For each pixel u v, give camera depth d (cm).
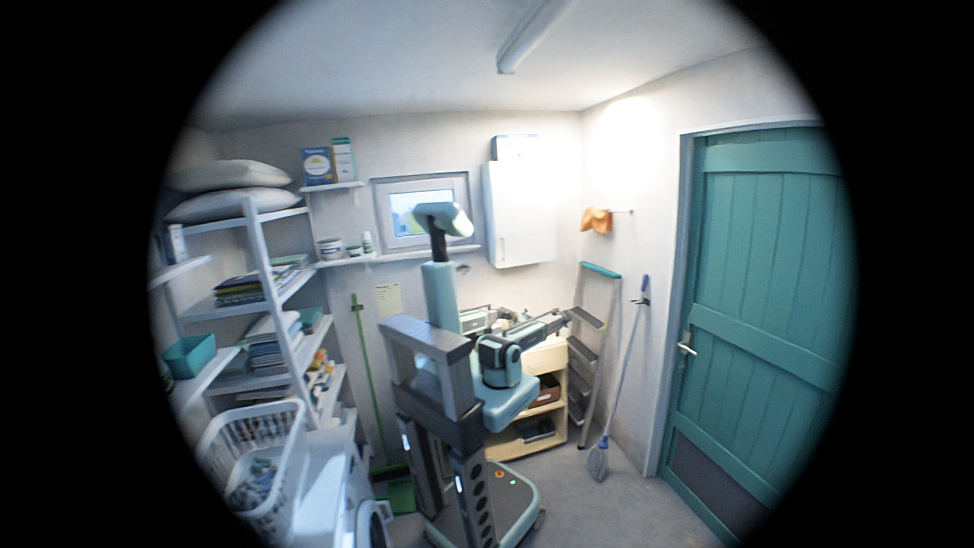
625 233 179.5
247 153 153.9
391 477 201.1
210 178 102.1
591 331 234.0
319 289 184.5
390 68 105.8
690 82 119.1
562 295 236.3
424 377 127.8
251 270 168.3
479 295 216.4
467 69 115.3
